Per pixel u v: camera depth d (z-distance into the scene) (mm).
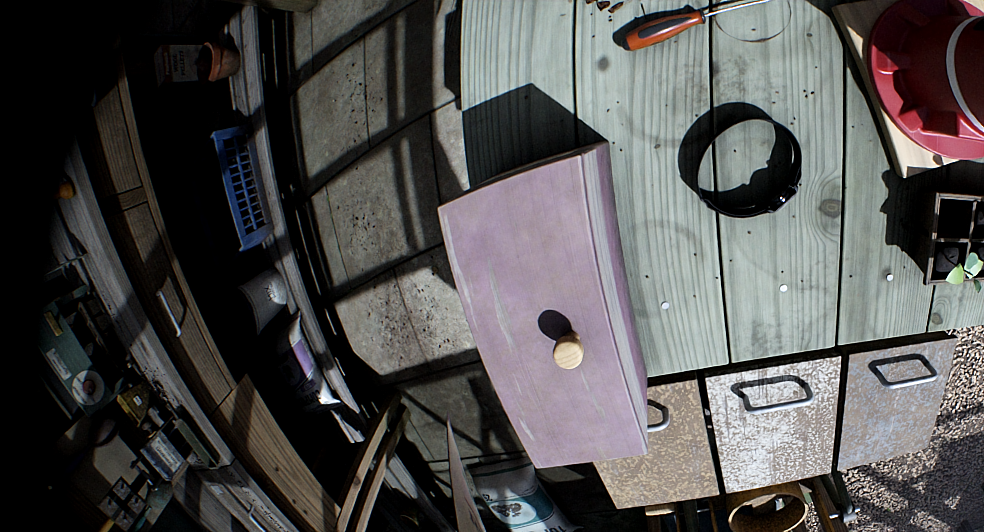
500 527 1637
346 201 573
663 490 681
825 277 459
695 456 650
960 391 1834
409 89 501
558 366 296
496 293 244
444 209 190
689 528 927
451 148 703
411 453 1228
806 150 367
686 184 359
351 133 452
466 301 237
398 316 905
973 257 378
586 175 231
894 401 691
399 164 633
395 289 852
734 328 469
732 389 590
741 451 668
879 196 414
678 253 400
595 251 258
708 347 474
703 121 325
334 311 740
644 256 391
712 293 436
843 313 493
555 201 223
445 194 778
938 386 700
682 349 467
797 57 302
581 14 214
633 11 231
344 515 564
